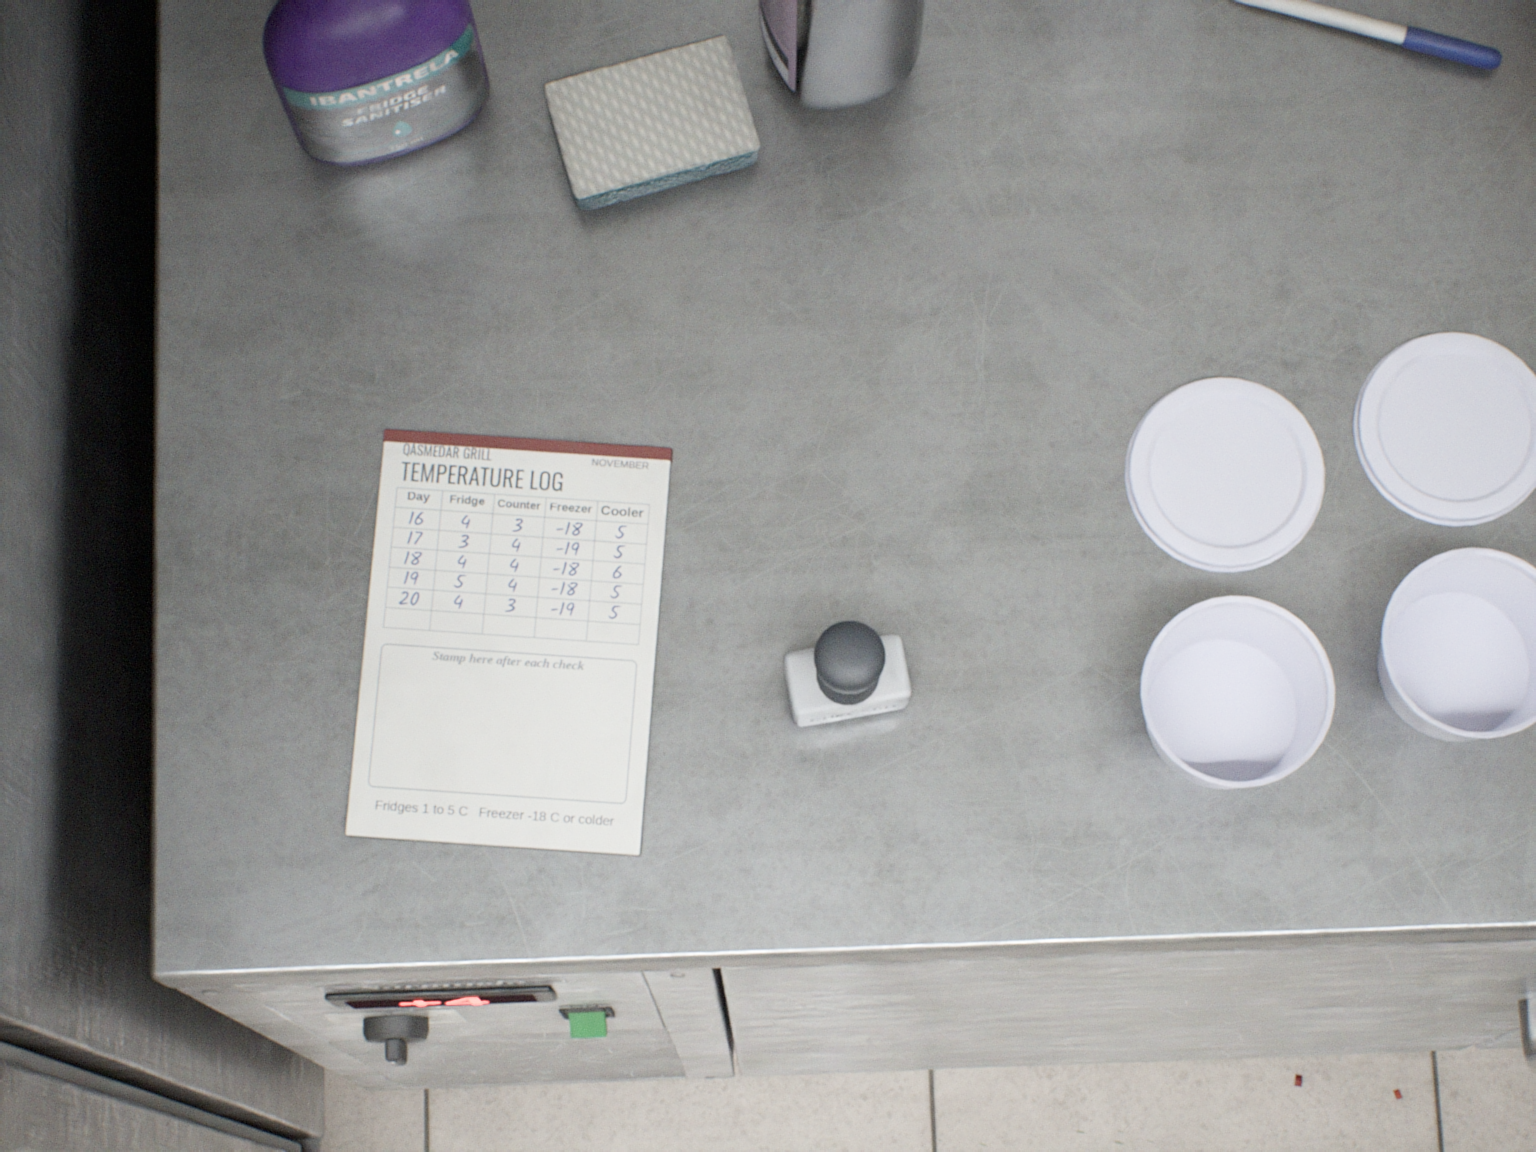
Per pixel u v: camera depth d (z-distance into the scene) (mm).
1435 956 1569
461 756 1474
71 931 1409
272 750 1480
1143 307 1528
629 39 1556
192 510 1505
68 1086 1405
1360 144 1546
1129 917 1465
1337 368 1521
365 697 1480
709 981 1556
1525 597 1465
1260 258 1533
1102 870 1470
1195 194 1540
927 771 1479
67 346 1443
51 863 1374
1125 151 1544
